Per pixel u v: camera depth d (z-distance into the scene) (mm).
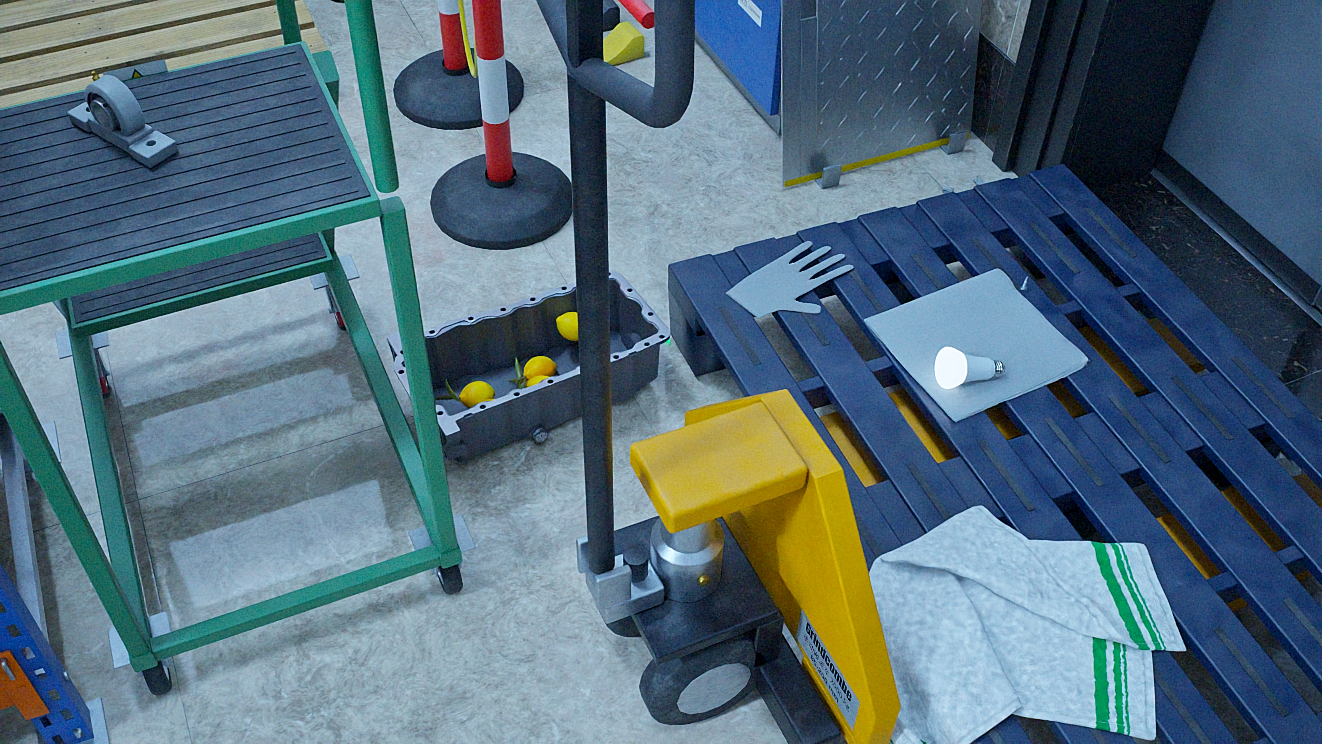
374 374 1989
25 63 2598
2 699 1567
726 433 1522
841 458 1859
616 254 2410
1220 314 2331
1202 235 2489
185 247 1250
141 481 2006
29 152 1348
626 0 903
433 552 1762
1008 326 2054
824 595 1565
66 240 1250
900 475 1840
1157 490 1844
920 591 1687
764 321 2293
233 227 1269
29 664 1545
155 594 1860
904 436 1891
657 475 1475
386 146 1273
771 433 1523
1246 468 1863
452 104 2661
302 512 1972
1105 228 2239
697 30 2836
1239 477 1852
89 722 1695
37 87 2563
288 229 1286
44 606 1840
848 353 2009
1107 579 1712
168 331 2239
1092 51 2297
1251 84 2325
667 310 2307
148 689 1752
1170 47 2379
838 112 2510
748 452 1502
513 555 1927
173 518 1957
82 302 1896
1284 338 2291
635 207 2508
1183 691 1603
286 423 2098
